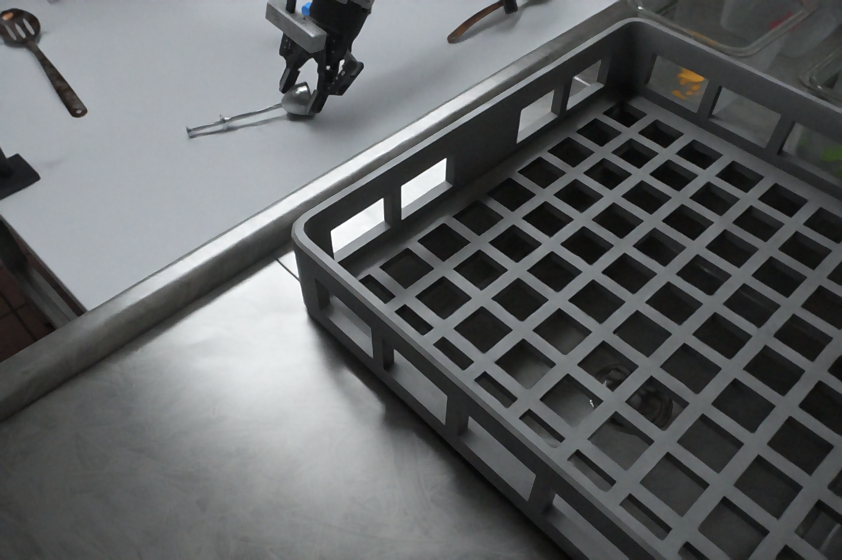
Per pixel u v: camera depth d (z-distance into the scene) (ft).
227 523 1.763
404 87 3.612
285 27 3.023
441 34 3.924
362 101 3.538
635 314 2.155
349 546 1.726
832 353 2.035
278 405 1.974
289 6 2.996
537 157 2.581
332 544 1.729
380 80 3.651
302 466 1.859
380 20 4.018
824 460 1.825
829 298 2.200
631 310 2.135
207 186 3.146
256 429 1.927
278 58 3.779
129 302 2.082
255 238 2.262
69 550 1.721
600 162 2.584
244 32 3.942
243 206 3.065
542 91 2.458
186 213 3.039
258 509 1.785
